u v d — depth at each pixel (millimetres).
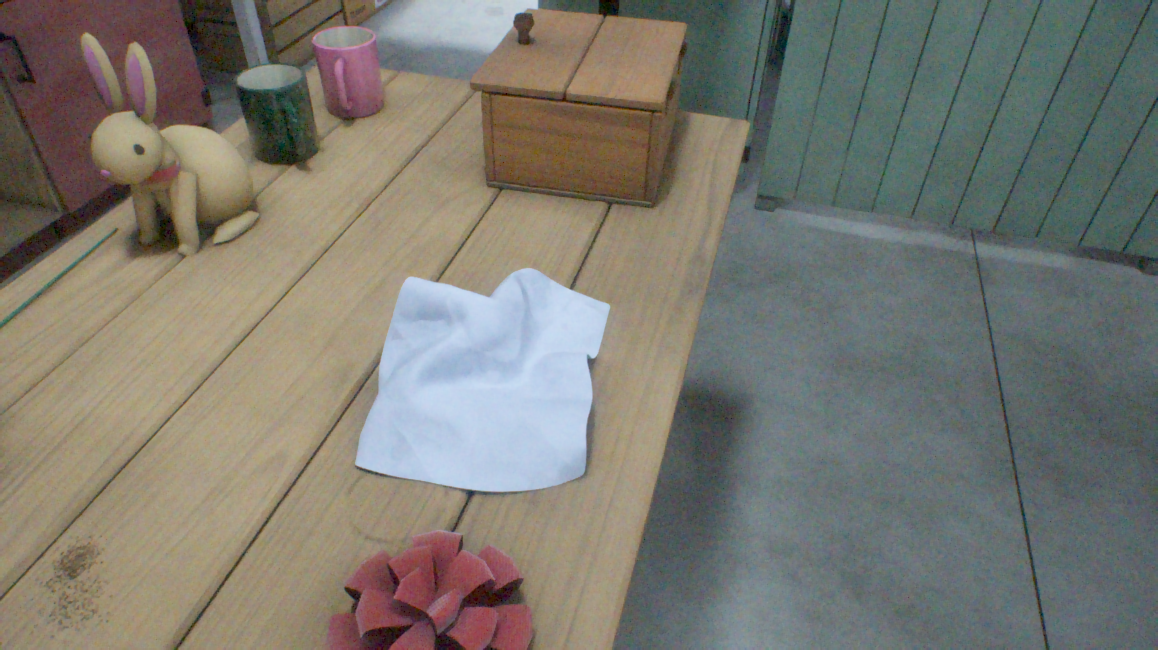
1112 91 1845
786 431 1652
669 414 647
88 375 666
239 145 982
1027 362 1833
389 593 492
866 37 1921
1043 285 2066
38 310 730
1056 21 1786
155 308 735
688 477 1553
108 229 834
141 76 695
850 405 1714
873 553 1428
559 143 861
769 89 2987
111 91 719
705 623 1317
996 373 1804
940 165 2070
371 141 997
